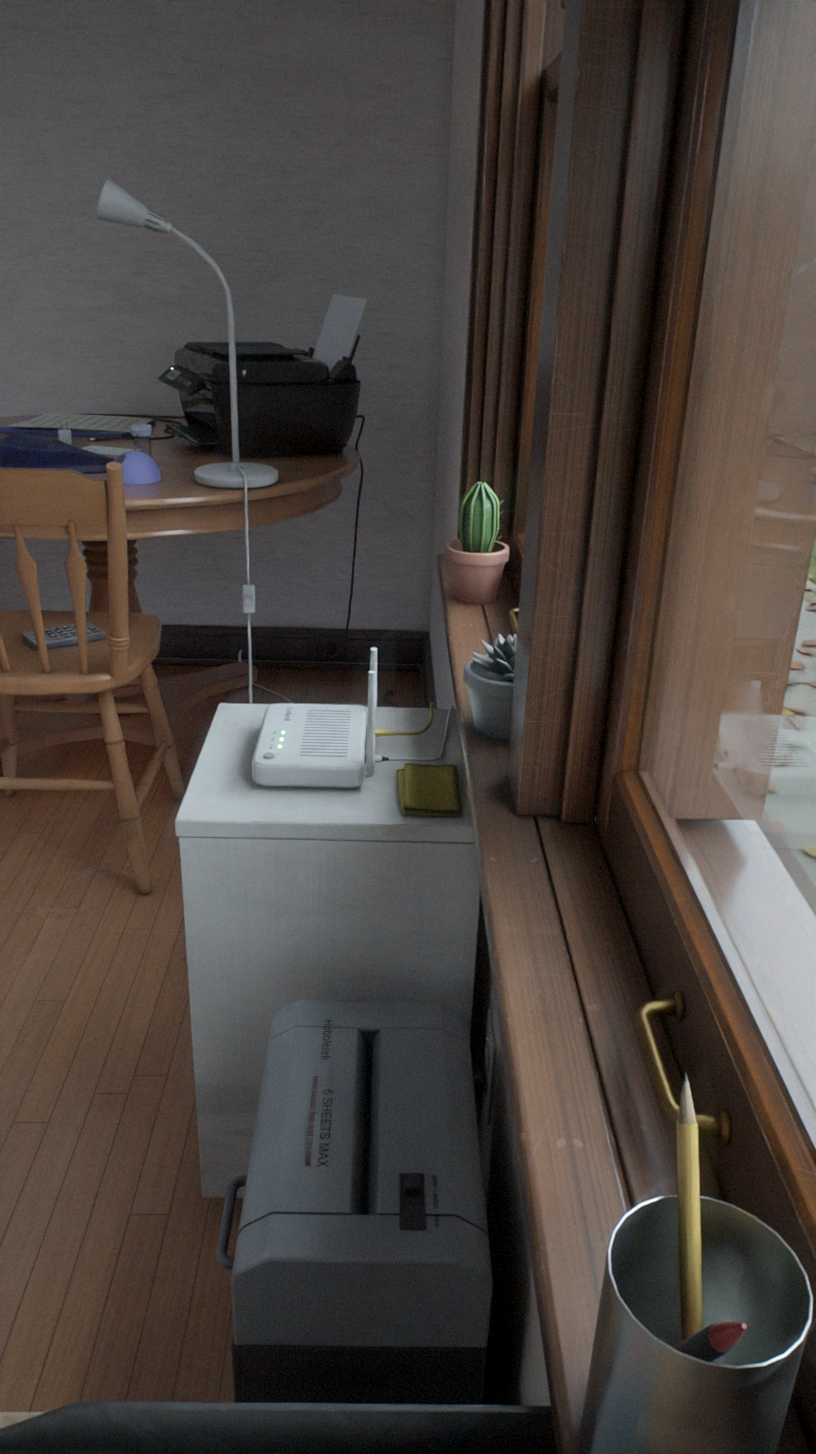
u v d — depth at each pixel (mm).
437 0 2595
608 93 722
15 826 2349
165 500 2018
